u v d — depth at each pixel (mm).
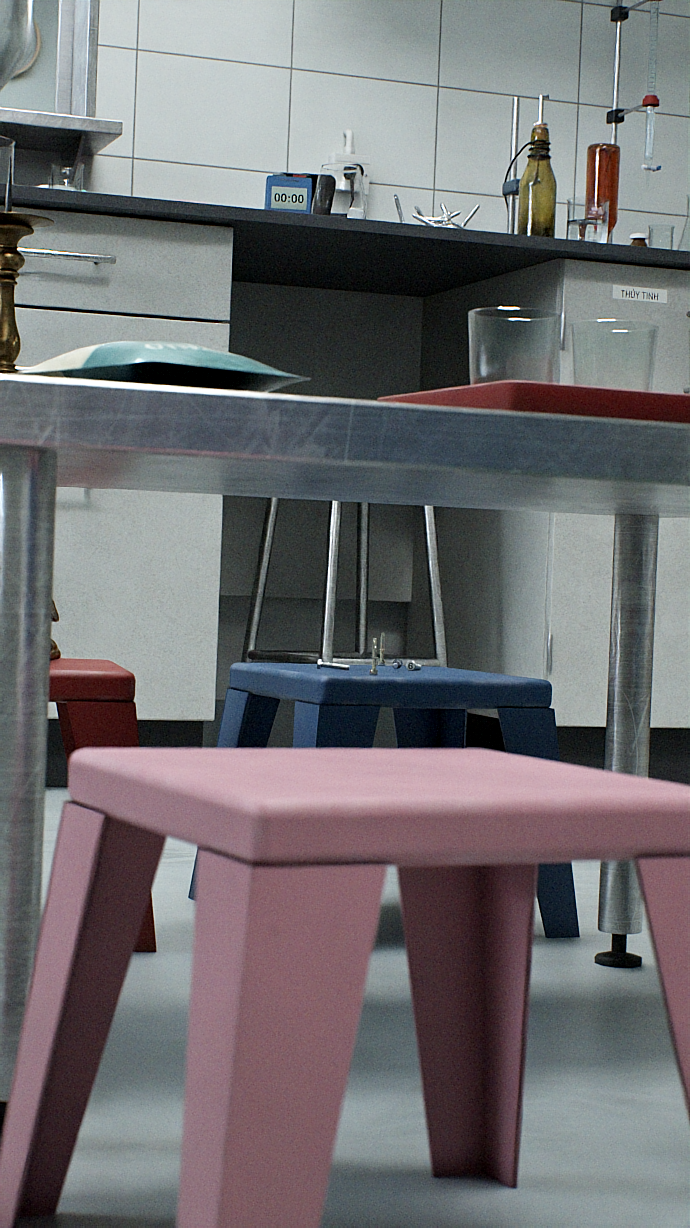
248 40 4071
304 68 4110
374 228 3374
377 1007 1734
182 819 969
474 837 939
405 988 1819
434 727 2357
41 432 1229
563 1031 1669
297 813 903
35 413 1227
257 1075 888
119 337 3295
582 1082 1501
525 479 1382
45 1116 1137
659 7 4356
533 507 1883
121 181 3998
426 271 3774
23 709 1260
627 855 975
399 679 2064
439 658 3610
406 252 3563
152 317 3401
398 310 4106
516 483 1443
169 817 983
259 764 1061
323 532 4069
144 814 1012
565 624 3559
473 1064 1246
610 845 969
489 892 1225
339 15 4130
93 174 3980
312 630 4151
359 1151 1297
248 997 889
